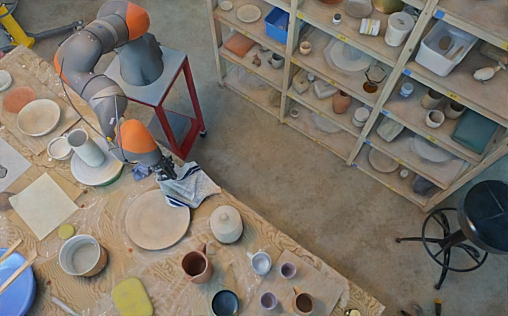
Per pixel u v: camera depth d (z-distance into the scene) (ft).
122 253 5.570
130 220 5.663
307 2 6.480
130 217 5.682
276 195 9.075
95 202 5.921
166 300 5.276
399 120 6.924
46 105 6.480
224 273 5.420
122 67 6.521
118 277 5.423
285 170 9.352
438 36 6.085
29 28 11.566
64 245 5.228
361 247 8.501
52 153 6.121
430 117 6.766
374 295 8.055
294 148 9.610
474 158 6.448
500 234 5.967
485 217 6.097
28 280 5.418
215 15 8.087
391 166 8.934
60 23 11.629
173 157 6.236
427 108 6.823
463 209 6.234
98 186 6.038
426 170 7.647
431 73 5.786
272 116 10.032
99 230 5.727
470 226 6.085
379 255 8.416
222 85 10.410
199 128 9.137
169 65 6.907
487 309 7.885
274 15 7.665
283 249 5.552
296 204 8.968
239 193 9.115
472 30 4.761
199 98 10.324
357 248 8.493
